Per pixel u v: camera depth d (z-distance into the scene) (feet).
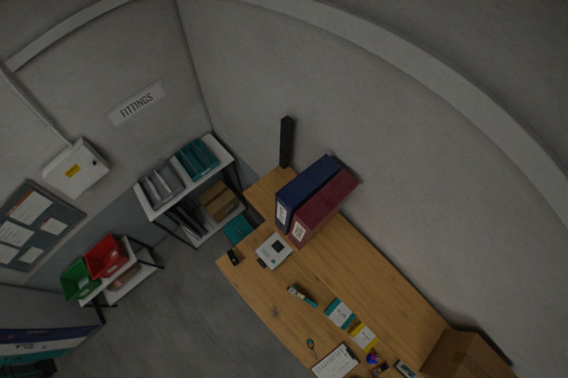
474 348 1.609
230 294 7.399
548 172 0.656
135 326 6.569
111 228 5.638
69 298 4.509
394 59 1.124
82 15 1.919
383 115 1.620
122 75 3.227
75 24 1.932
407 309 2.466
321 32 1.525
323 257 2.839
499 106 0.763
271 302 4.732
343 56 1.540
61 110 2.697
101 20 2.255
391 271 2.728
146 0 2.529
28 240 3.348
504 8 0.509
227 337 6.664
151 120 4.455
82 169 3.482
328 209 2.056
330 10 1.205
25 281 3.740
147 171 5.411
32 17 1.413
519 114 0.745
